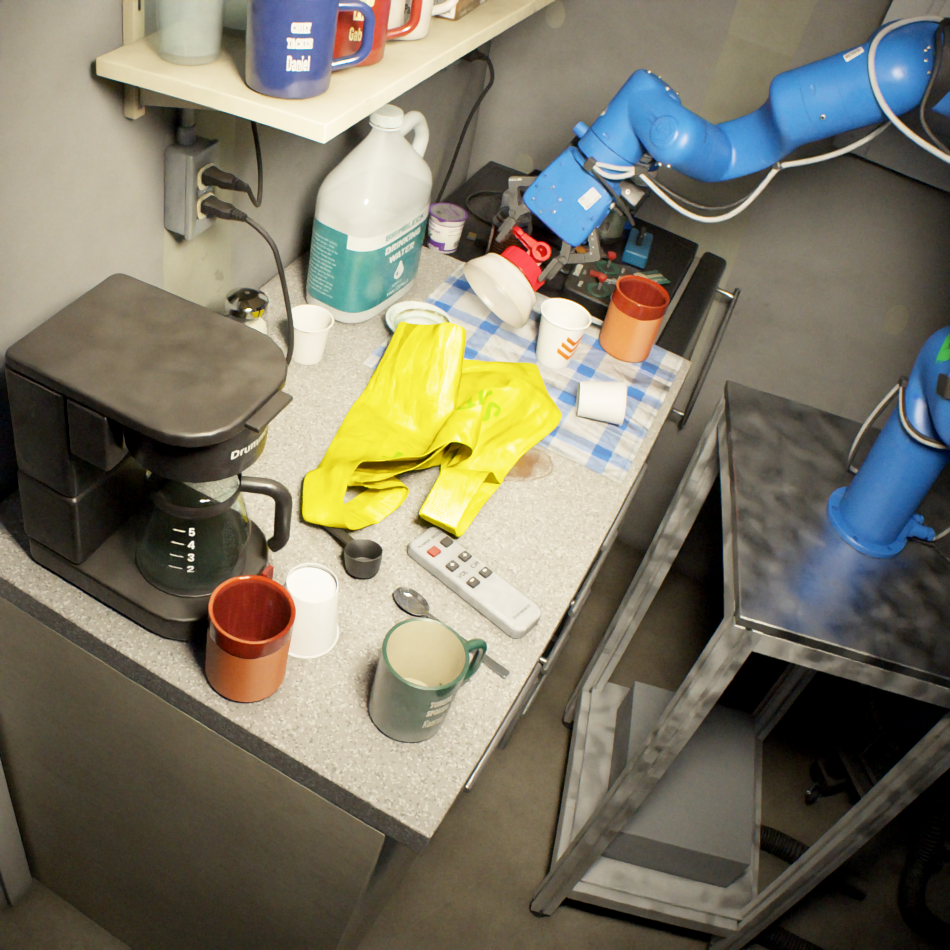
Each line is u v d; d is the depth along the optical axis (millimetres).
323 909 1122
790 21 1422
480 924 1726
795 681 1676
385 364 1302
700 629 2178
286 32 797
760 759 1785
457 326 1237
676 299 1629
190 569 992
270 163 1325
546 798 1898
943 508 1202
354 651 1031
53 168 972
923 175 1355
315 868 1068
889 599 1090
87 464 966
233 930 1340
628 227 1750
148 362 891
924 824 1513
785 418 1319
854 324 1667
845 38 1383
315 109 836
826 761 1809
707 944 1668
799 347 1774
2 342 1039
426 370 1248
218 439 837
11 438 1134
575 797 1746
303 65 821
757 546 1149
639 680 2085
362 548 1107
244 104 850
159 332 921
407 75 903
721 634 1135
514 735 1998
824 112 895
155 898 1449
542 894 1669
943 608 1080
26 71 871
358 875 1018
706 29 1525
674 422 2072
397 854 1216
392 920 1736
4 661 1234
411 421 1260
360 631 1049
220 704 988
